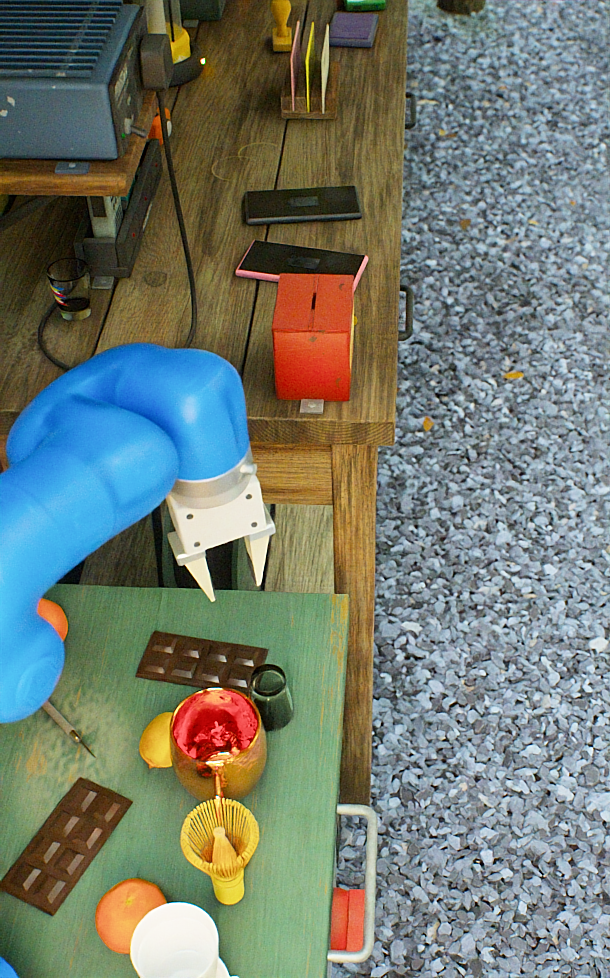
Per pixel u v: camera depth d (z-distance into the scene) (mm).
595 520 2279
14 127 1053
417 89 3560
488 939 1692
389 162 1628
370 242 1488
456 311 2789
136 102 1117
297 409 1262
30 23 1098
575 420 2483
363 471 1327
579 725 1959
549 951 1684
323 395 1265
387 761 1906
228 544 1681
